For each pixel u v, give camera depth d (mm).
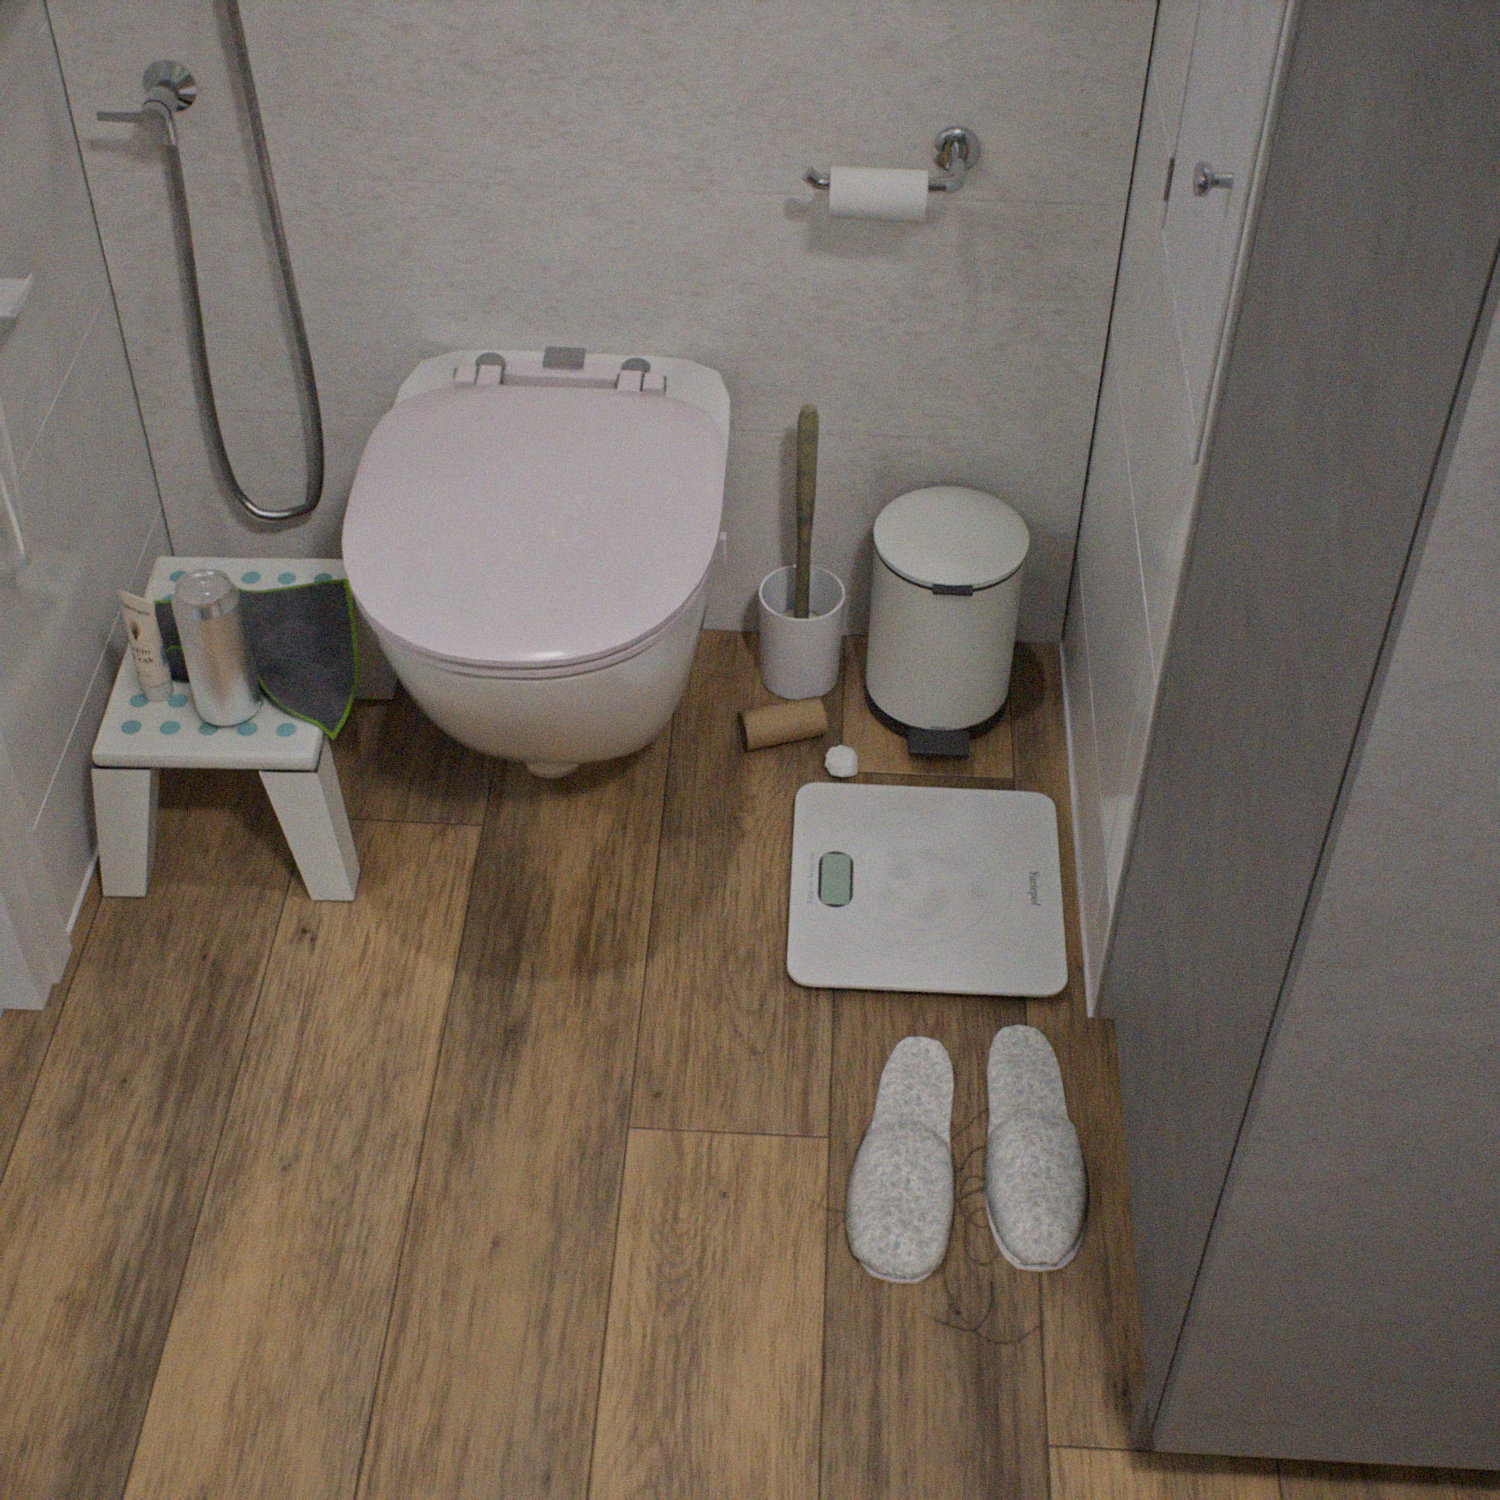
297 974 2238
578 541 2043
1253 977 1453
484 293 2303
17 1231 2015
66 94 2168
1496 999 1337
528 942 2271
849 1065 2160
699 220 2226
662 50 2096
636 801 2419
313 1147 2085
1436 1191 1485
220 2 2085
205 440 2463
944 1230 2001
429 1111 2116
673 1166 2072
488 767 2455
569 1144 2090
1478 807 1219
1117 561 2158
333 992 2221
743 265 2261
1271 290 1492
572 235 2247
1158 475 1918
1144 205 2077
